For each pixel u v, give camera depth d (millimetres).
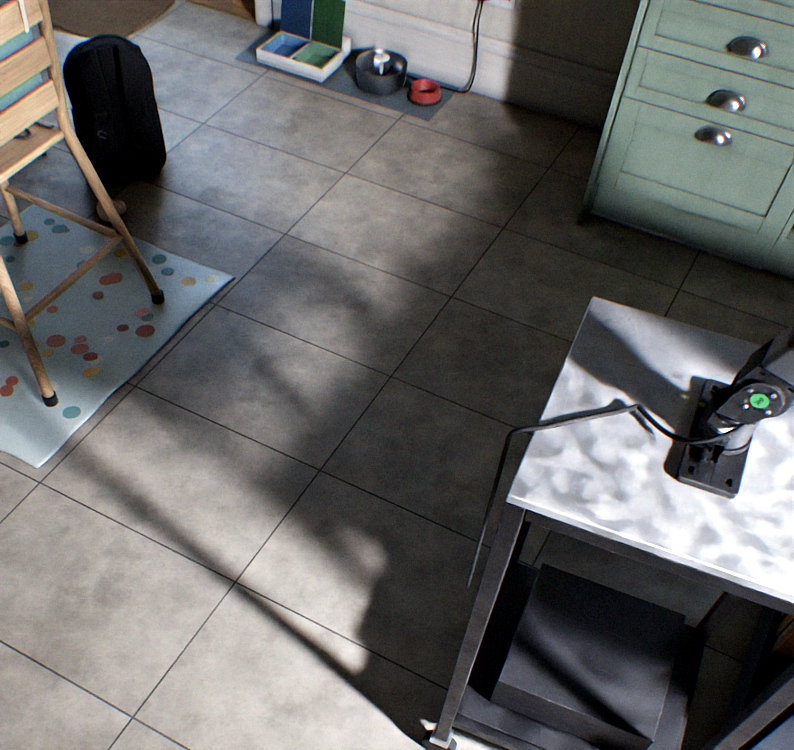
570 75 3094
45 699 1876
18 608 2001
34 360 2251
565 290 2676
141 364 2450
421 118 3200
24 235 2721
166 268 2688
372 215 2867
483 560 2105
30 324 2534
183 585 2046
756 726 1227
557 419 1124
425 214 2876
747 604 2051
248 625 1990
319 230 2816
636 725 1535
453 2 3126
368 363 2477
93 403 2362
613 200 2829
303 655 1950
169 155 3034
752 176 2499
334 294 2641
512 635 1744
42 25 1901
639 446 1101
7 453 2260
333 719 1865
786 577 994
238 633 1977
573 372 1173
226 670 1925
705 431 1083
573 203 2929
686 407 1141
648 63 2406
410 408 2382
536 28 3049
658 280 2712
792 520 1040
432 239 2803
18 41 1880
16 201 2866
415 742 1840
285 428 2331
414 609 2023
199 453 2275
